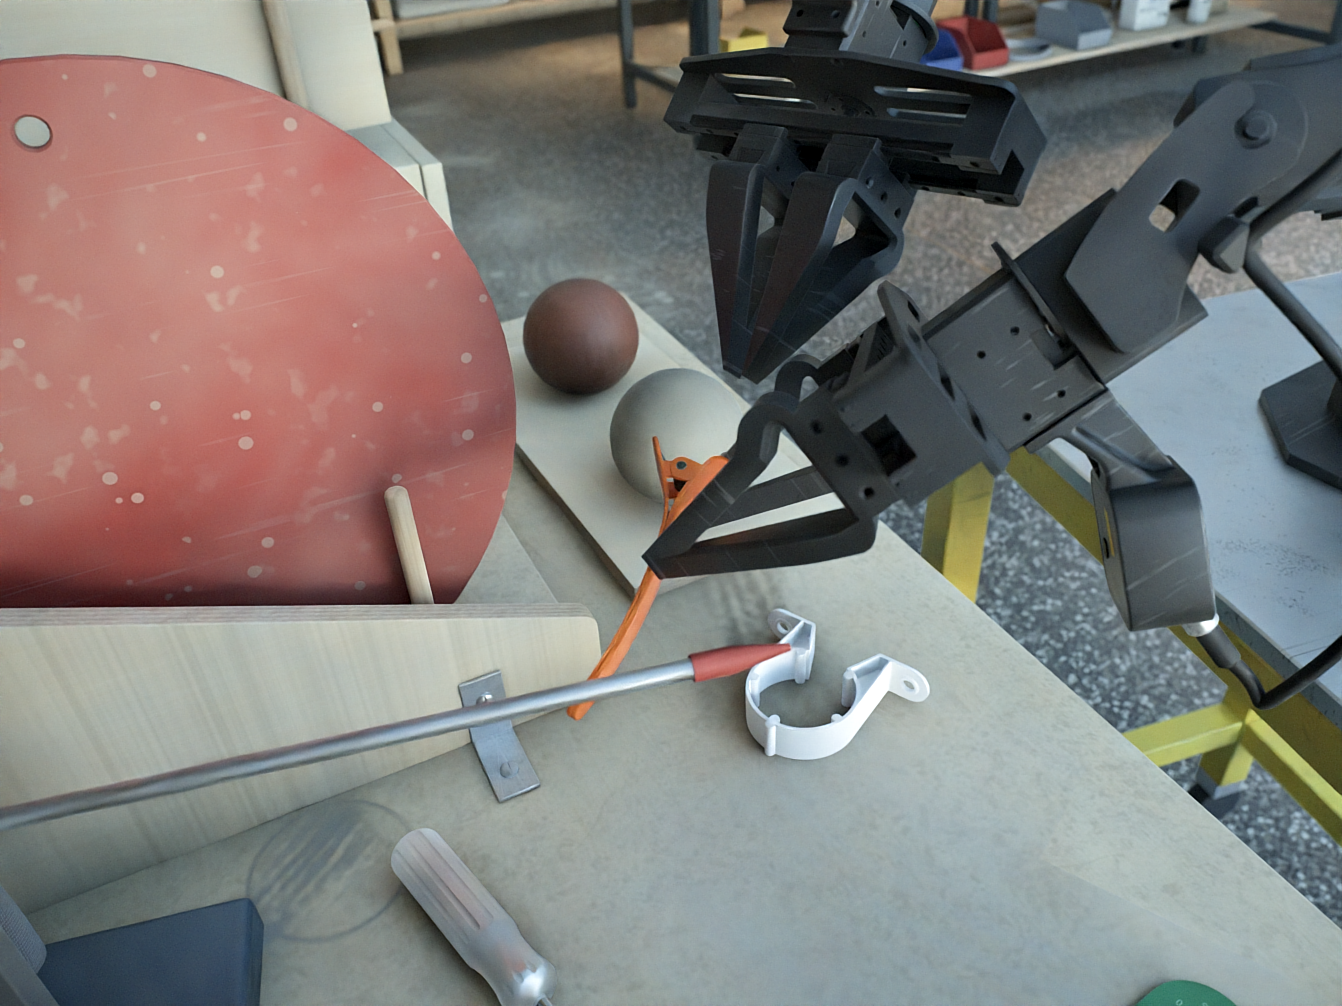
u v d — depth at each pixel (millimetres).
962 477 883
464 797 481
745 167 395
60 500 409
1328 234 2875
